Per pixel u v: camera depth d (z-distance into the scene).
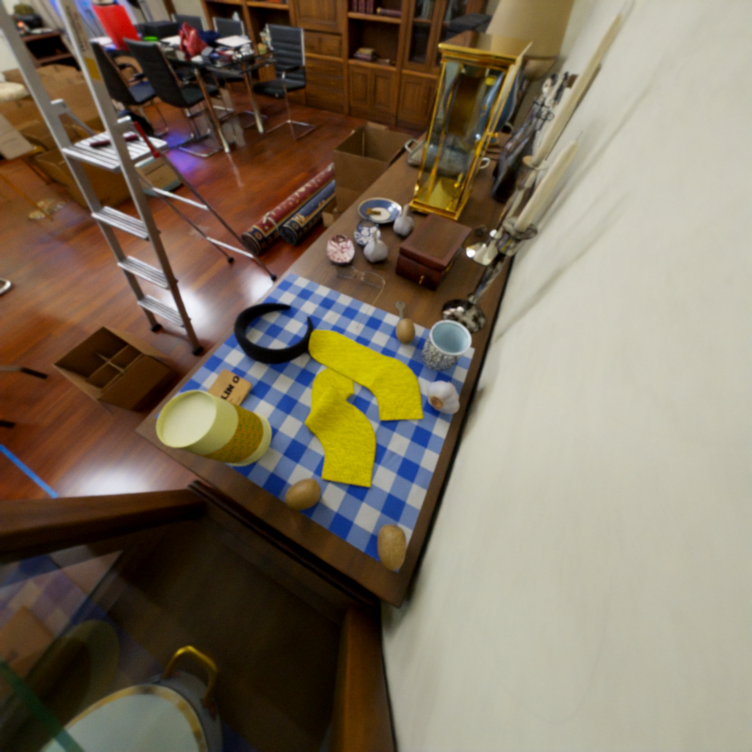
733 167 0.140
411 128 3.196
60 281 1.717
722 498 0.087
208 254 1.892
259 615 0.350
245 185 2.404
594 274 0.237
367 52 2.854
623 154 0.286
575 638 0.112
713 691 0.070
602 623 0.105
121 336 1.230
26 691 0.132
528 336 0.326
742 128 0.145
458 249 0.507
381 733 0.184
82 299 1.641
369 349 0.456
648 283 0.166
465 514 0.270
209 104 2.374
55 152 1.902
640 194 0.219
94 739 0.209
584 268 0.261
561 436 0.183
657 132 0.235
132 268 1.187
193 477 1.139
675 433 0.111
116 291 1.684
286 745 0.292
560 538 0.144
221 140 2.650
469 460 0.329
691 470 0.100
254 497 0.339
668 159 0.202
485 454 0.292
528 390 0.263
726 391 0.100
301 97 3.464
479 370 0.480
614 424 0.145
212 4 3.136
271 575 0.373
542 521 0.164
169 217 2.117
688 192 0.166
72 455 1.164
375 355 0.450
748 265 0.112
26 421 1.234
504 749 0.117
